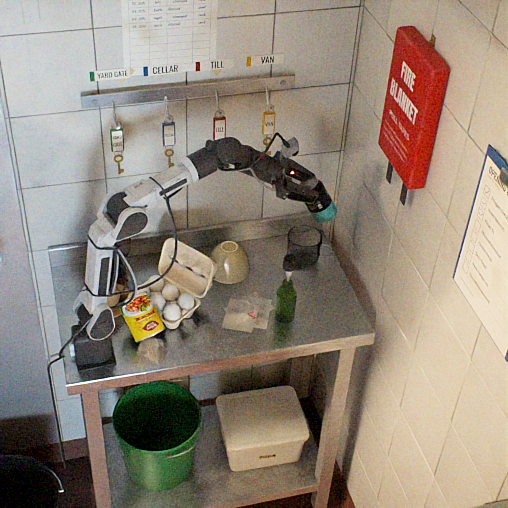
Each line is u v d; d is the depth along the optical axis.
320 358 2.740
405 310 2.004
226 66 2.002
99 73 1.932
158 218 2.250
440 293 1.806
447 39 1.621
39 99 1.941
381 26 1.911
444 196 1.726
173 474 2.464
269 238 2.362
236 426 2.535
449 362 1.811
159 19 1.886
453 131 1.649
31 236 2.186
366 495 2.479
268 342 2.069
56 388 2.577
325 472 2.513
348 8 1.987
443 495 1.939
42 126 1.988
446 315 1.793
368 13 1.973
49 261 2.253
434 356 1.881
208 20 1.917
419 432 2.025
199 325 2.104
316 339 2.082
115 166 2.111
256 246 2.335
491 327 1.574
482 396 1.686
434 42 1.671
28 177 2.069
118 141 1.986
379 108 1.987
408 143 1.760
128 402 2.517
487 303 1.577
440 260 1.785
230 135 2.136
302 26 1.987
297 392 2.764
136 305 2.004
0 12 1.789
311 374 2.841
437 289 1.818
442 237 1.766
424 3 1.693
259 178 1.882
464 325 1.719
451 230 1.717
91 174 2.109
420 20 1.720
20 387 2.536
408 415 2.077
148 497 2.496
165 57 1.950
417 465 2.066
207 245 2.331
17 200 2.104
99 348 1.966
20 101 1.933
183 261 2.144
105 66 1.929
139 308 2.004
